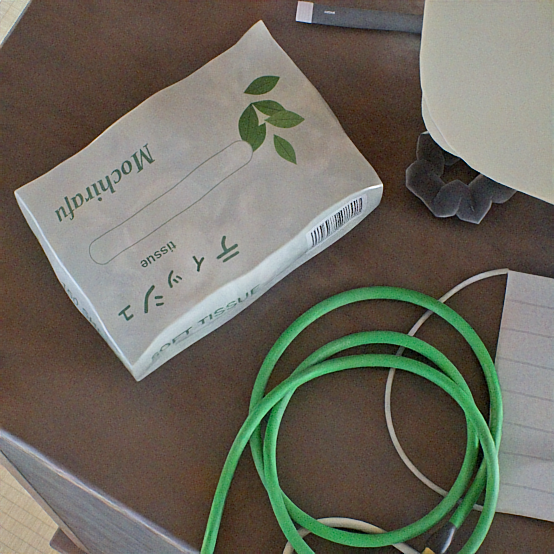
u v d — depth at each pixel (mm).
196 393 763
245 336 772
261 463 745
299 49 824
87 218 758
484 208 778
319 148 771
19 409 762
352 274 782
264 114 777
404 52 822
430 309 768
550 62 395
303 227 754
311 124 776
